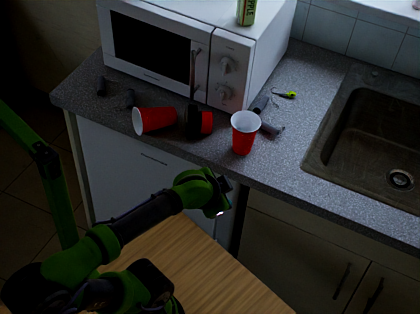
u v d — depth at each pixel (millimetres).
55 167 969
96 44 2288
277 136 1512
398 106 1665
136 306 995
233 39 1352
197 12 1412
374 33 1671
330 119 1567
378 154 1722
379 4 1576
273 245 1655
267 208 1537
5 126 1010
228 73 1401
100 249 816
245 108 1530
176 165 1572
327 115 1574
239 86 1445
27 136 984
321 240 1526
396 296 1548
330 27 1723
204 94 1528
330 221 1449
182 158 1485
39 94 2748
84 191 1970
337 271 1596
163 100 1576
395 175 1666
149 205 894
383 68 1735
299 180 1414
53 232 2308
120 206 1901
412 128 1693
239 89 1453
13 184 2457
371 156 1714
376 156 1716
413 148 1739
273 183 1402
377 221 1346
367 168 1681
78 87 1588
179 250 1376
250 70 1416
